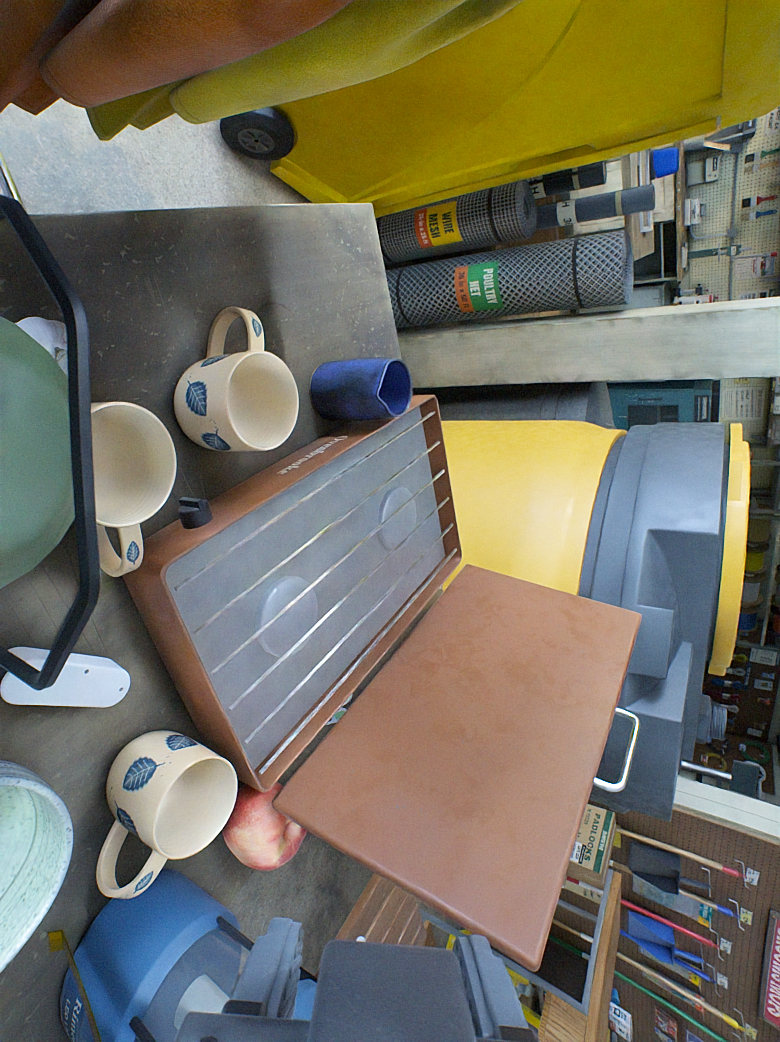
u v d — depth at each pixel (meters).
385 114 1.254
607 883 2.256
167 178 1.238
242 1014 0.122
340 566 0.610
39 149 0.997
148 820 0.374
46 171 1.010
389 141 1.356
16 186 0.887
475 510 1.100
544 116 1.183
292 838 0.518
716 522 0.863
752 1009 2.608
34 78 0.430
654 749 0.863
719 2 0.898
